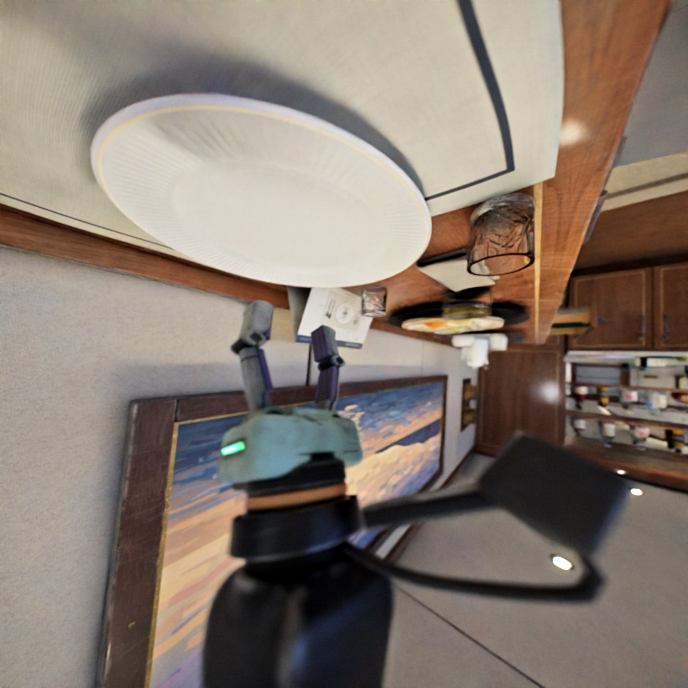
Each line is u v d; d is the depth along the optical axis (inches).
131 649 11.76
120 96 4.82
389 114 4.96
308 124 4.58
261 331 4.84
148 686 12.56
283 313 19.96
